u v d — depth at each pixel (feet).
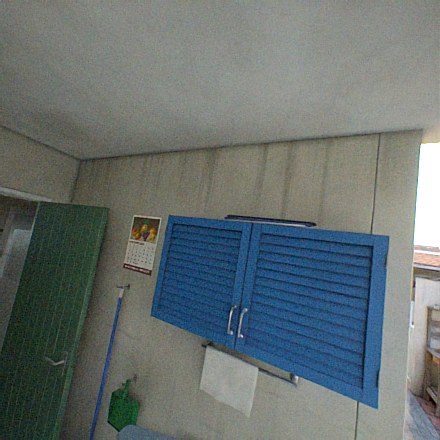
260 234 3.082
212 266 3.388
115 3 2.053
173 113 3.660
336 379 2.402
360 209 3.240
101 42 2.503
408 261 2.891
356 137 3.430
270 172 3.996
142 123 4.152
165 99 3.325
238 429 3.512
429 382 11.772
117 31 2.333
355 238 2.540
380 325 2.305
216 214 4.376
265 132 3.784
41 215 6.109
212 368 3.626
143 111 3.743
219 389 3.475
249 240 3.139
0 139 5.408
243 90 2.878
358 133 3.392
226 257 3.283
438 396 10.436
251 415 3.457
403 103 2.680
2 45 2.786
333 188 3.459
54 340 4.965
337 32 1.992
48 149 6.304
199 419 3.834
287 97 2.876
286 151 3.922
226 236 3.329
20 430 4.959
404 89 2.481
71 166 6.889
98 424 4.877
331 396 3.029
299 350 2.627
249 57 2.378
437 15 1.724
